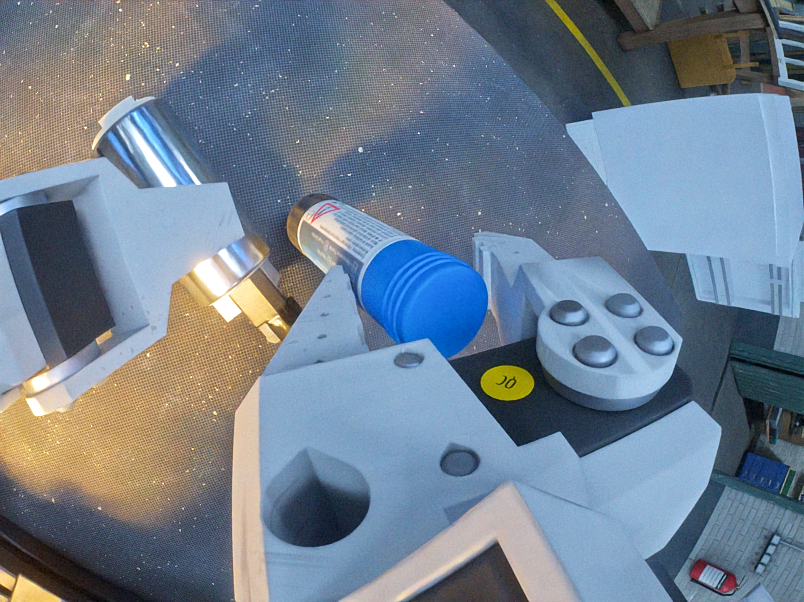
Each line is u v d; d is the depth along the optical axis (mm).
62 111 127
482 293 103
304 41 177
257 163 179
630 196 1278
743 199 899
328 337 82
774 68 1582
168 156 127
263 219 185
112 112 115
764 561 1646
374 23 192
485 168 240
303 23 175
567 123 1386
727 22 996
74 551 149
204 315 178
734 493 2198
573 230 287
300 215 156
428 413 51
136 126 118
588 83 1428
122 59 137
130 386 164
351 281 116
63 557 145
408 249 105
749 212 896
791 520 1662
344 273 120
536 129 257
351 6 184
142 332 78
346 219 132
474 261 129
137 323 82
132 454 166
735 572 1819
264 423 52
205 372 181
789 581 1385
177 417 176
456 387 55
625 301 59
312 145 190
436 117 220
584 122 1304
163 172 127
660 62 1740
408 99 210
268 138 179
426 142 219
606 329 55
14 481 131
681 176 1067
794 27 1529
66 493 148
